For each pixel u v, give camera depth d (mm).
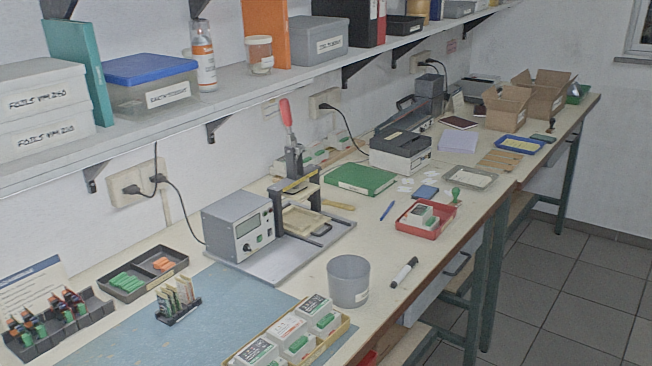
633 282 2671
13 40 1091
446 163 1893
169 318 1139
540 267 2815
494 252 2037
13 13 1079
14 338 1115
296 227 1449
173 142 1491
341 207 1605
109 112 1078
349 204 1632
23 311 1114
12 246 1192
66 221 1284
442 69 2852
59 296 1229
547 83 2570
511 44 2969
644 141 2742
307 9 1824
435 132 2300
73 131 1012
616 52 2668
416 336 2084
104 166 1231
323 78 1995
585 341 2304
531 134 2238
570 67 2826
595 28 2685
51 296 1215
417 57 2515
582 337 2328
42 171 924
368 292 1194
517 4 2870
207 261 1371
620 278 2704
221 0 1508
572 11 2720
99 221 1359
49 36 1080
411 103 2429
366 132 2329
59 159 943
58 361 1061
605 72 2733
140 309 1201
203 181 1621
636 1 2595
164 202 1508
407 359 1975
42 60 1039
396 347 2033
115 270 1304
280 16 1437
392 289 1237
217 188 1678
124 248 1443
